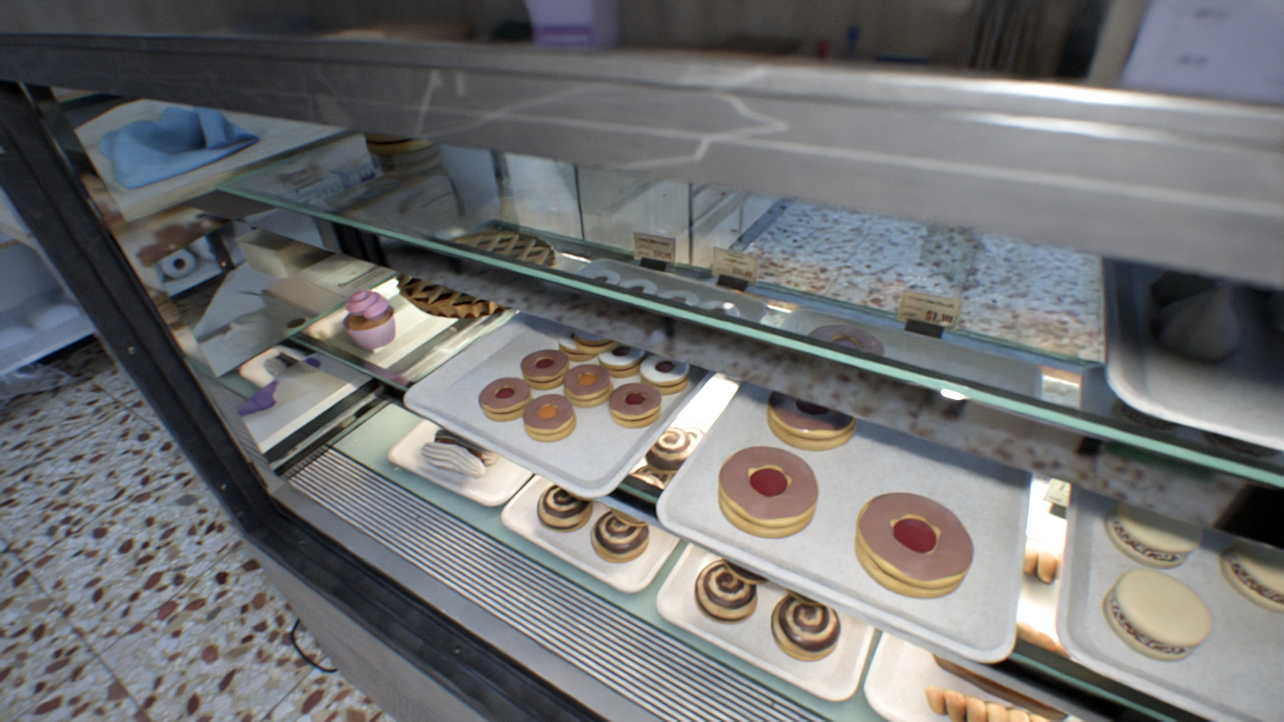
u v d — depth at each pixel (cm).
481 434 63.4
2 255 209.7
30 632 131.6
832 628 63.4
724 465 55.0
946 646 41.9
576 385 66.2
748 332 39.9
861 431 61.2
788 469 54.1
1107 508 51.8
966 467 56.5
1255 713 37.9
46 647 128.6
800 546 50.7
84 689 120.8
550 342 76.9
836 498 54.5
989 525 51.2
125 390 204.4
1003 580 46.3
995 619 44.0
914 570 45.2
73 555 148.7
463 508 83.4
